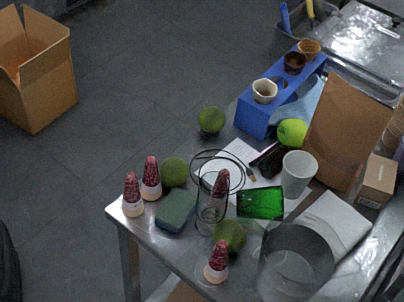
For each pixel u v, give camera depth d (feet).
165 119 8.199
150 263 6.457
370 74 4.734
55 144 7.656
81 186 7.175
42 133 7.783
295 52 4.267
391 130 4.096
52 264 6.339
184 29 9.887
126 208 3.487
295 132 3.934
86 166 7.423
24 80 6.878
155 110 8.319
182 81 8.855
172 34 9.747
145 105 8.379
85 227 6.733
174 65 9.130
